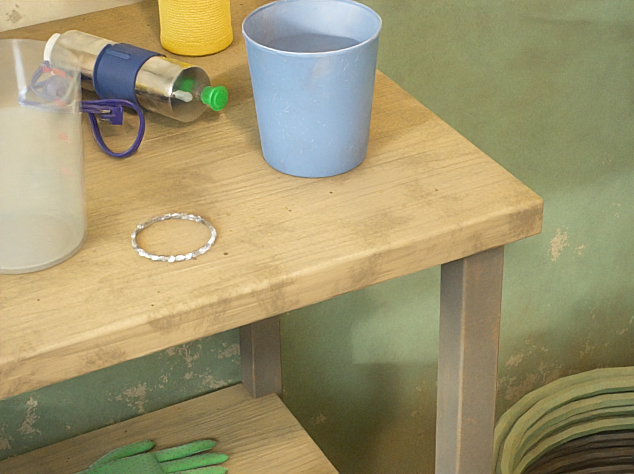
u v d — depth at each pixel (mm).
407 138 1290
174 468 1710
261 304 1114
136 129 1316
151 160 1268
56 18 1542
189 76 1283
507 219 1189
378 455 2086
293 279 1116
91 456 1746
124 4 1570
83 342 1055
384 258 1148
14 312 1080
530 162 1950
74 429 1813
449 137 1290
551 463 2122
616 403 2056
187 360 1843
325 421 2005
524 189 1211
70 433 1813
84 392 1793
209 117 1333
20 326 1065
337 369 1969
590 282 2116
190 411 1813
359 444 2057
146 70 1294
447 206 1191
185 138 1300
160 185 1231
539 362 2148
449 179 1228
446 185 1220
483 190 1211
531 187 1973
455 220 1173
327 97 1187
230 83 1390
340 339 1945
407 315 1981
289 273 1116
